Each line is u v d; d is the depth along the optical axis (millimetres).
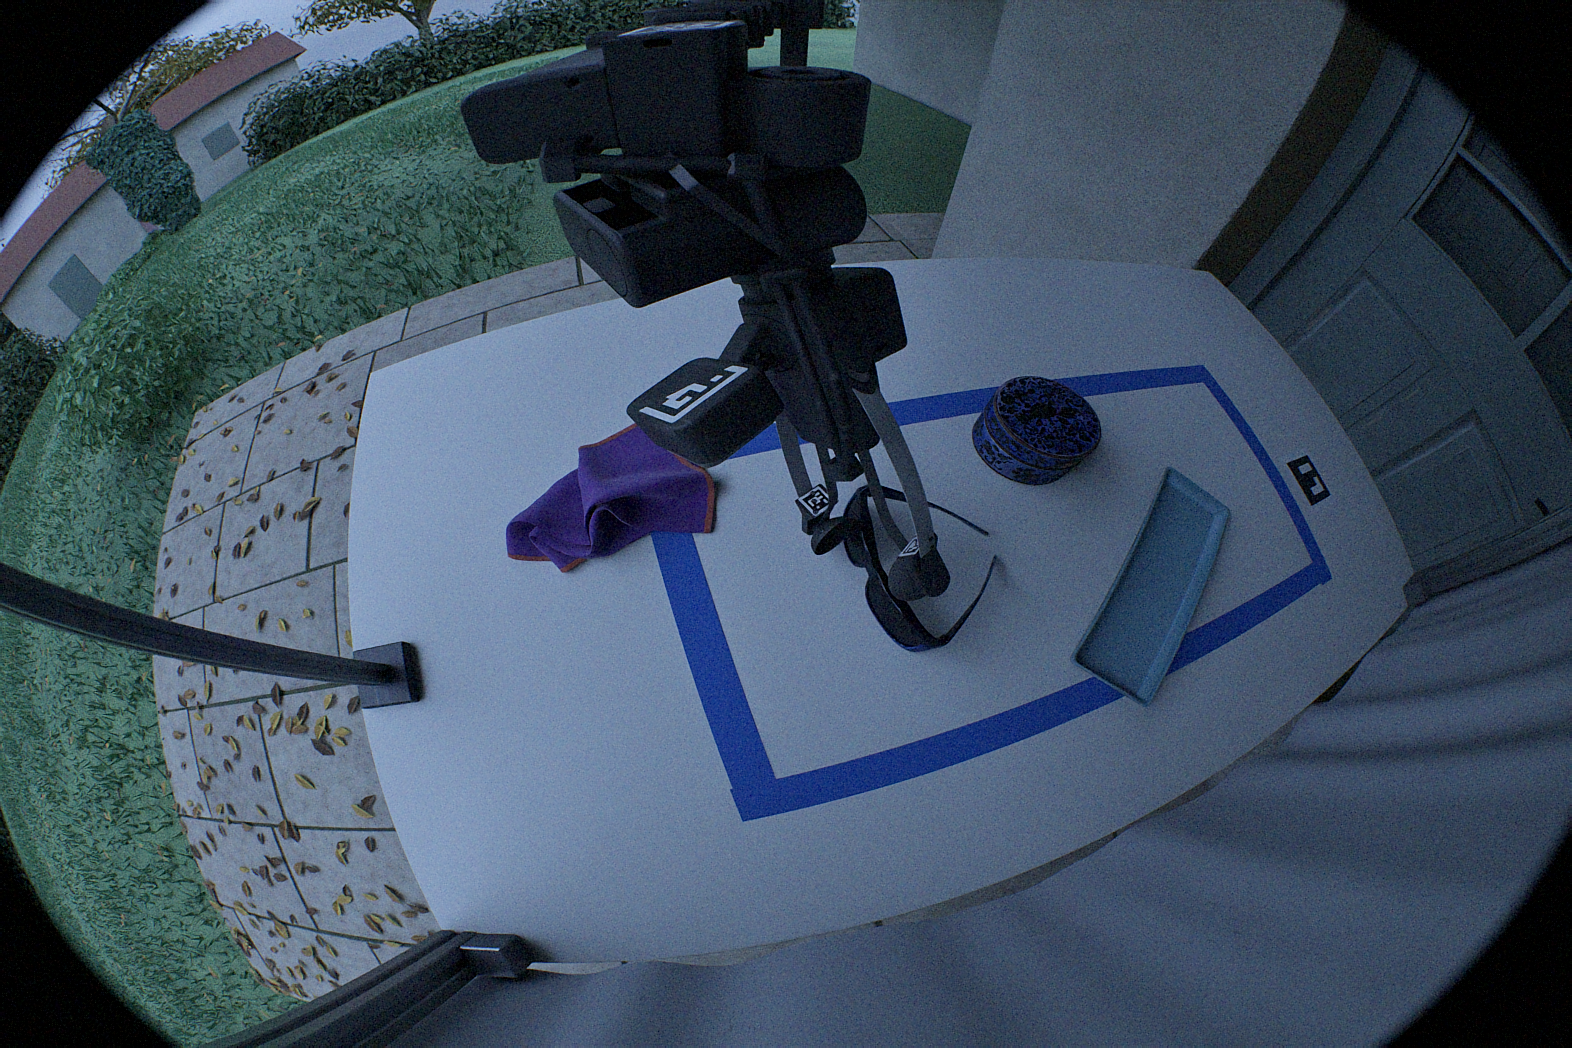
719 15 166
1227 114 348
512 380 474
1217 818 262
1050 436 387
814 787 337
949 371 483
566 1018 184
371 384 479
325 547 1167
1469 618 225
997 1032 125
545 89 88
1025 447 385
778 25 365
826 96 99
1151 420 472
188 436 1350
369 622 374
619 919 288
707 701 361
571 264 1610
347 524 1196
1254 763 314
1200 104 376
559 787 331
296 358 1484
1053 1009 132
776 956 271
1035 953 198
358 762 944
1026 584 399
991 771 341
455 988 193
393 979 157
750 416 199
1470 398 295
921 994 180
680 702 360
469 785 326
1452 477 383
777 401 205
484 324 1495
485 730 345
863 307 216
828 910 297
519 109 94
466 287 1584
